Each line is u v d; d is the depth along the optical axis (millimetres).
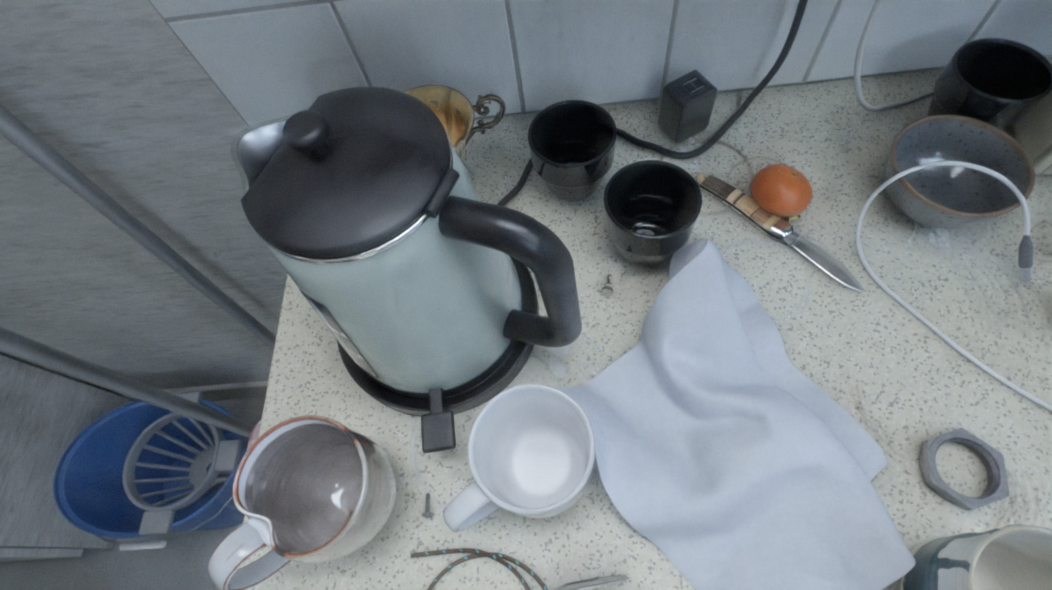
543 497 403
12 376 1099
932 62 554
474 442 344
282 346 489
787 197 464
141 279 874
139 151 615
